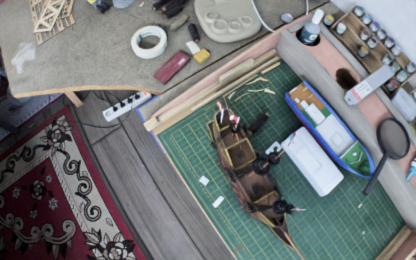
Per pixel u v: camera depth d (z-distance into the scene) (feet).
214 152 1.965
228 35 2.300
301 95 2.002
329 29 2.455
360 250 1.671
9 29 2.567
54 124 4.800
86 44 2.404
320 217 1.778
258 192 1.620
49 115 4.900
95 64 2.311
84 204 4.252
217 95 2.139
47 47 2.416
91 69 2.292
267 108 2.089
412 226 1.635
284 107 2.092
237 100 2.115
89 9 2.589
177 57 2.271
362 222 1.748
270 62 2.238
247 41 2.378
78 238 4.034
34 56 2.382
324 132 1.892
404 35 2.052
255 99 2.118
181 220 4.207
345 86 2.177
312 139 1.892
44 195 4.289
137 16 2.515
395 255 1.562
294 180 1.882
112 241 4.038
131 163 4.552
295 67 2.145
